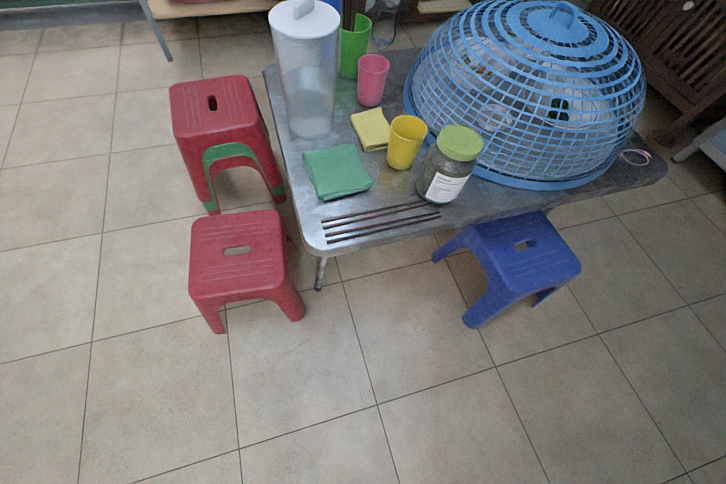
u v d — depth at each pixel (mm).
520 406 884
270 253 786
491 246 833
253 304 980
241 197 1171
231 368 888
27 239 1041
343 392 875
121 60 1515
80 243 1045
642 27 1376
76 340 900
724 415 903
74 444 784
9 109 1318
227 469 777
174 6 1395
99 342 901
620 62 592
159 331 925
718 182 1352
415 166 677
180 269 1021
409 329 970
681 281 1107
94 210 1108
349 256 1079
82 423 806
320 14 522
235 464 783
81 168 1193
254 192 1185
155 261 1029
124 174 1191
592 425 871
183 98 889
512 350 958
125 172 1196
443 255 1018
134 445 790
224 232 806
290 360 907
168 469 771
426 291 1034
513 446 836
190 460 782
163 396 845
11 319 917
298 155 673
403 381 898
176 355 896
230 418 830
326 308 987
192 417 826
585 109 773
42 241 1040
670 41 1295
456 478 795
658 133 1436
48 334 903
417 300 1017
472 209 631
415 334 964
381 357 926
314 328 955
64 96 1374
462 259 1099
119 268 1011
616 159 723
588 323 1013
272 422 831
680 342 1000
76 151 1231
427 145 710
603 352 971
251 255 780
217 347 913
